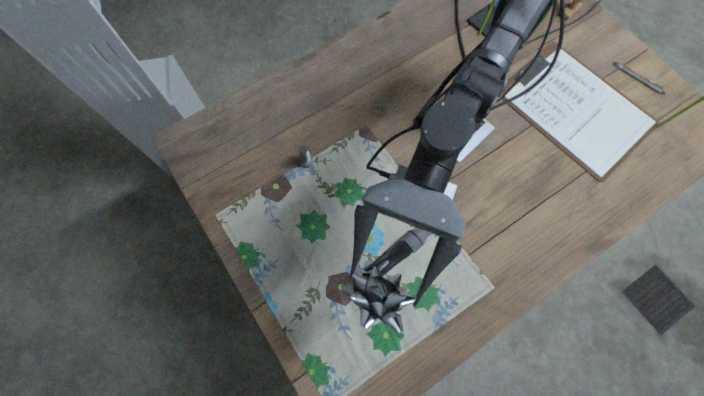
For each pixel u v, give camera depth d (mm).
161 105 1090
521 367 1442
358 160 867
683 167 878
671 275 1564
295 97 917
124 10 1934
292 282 778
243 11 1949
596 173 865
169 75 1127
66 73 916
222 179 847
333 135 887
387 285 516
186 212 1608
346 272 787
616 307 1519
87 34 822
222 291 1508
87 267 1528
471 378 1426
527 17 496
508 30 495
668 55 1909
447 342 748
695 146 895
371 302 472
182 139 876
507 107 920
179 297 1498
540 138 895
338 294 772
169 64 1139
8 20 762
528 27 498
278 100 914
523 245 813
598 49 978
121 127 1156
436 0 1020
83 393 1388
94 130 1720
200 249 1559
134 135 1207
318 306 764
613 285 1546
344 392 716
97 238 1566
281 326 751
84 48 856
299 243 804
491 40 497
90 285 1507
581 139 890
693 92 942
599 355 1461
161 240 1568
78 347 1435
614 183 862
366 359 735
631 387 1429
